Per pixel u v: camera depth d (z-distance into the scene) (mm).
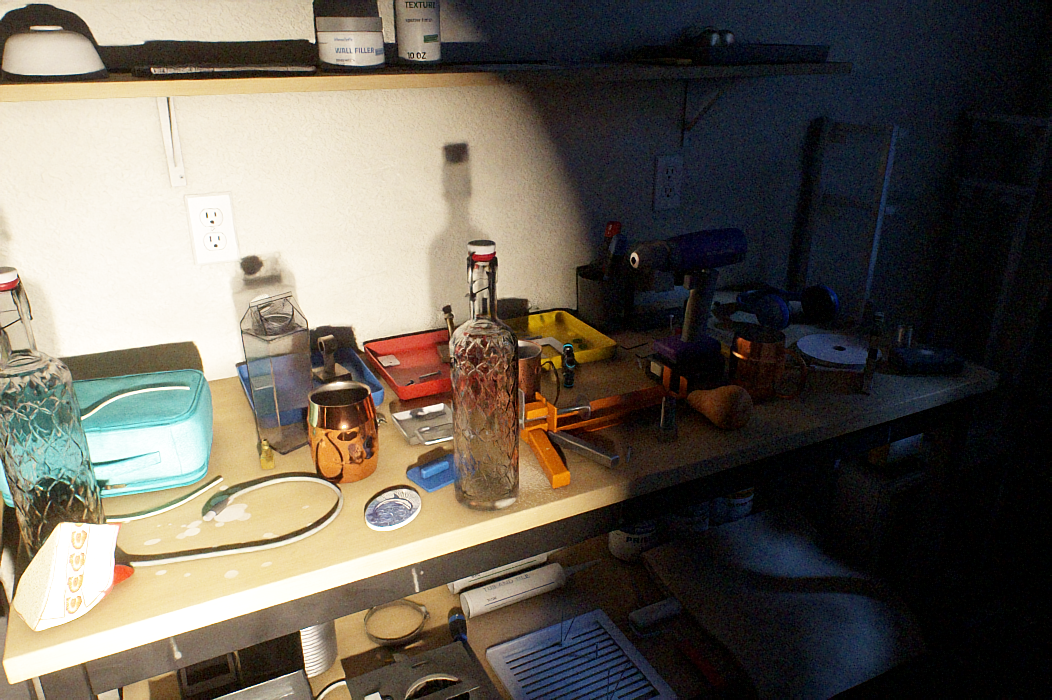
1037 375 2183
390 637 1510
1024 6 1963
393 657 1401
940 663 1789
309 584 883
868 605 1563
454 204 1450
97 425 981
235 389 1320
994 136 2080
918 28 1826
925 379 1360
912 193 2010
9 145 1113
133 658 849
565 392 1311
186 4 1152
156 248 1246
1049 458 2156
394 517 969
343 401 1091
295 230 1335
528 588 1586
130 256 1232
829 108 1785
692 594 1581
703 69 1341
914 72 1868
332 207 1350
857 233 1968
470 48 1365
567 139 1510
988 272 2258
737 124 1683
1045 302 1987
